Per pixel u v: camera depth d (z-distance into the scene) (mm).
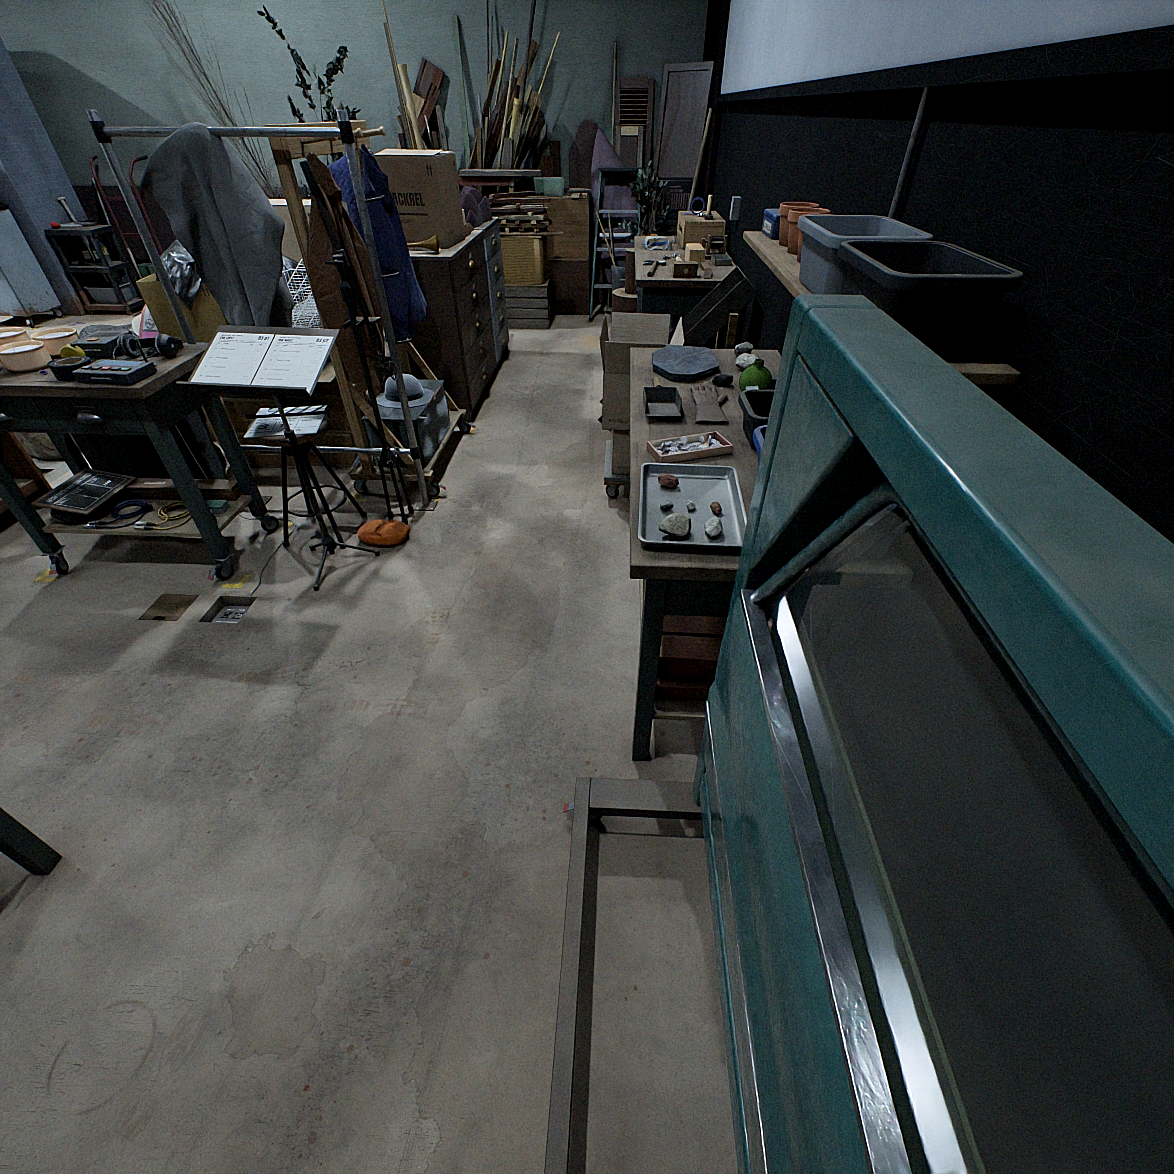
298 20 4825
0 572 2529
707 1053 1243
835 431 622
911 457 455
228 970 1362
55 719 1921
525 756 1812
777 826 730
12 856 1466
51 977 1351
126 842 1599
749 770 859
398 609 2343
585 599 2391
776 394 855
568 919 1313
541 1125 1154
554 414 3835
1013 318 1004
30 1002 1313
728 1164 1112
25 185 5072
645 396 1822
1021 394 978
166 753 1820
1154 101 748
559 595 2410
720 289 2997
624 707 1960
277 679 2056
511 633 2236
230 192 2060
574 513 2898
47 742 1851
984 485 386
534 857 1567
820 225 1436
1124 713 259
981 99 1116
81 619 2296
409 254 2898
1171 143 722
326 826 1635
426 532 2768
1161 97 738
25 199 5076
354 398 2681
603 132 5197
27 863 1490
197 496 2259
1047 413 917
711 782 1160
